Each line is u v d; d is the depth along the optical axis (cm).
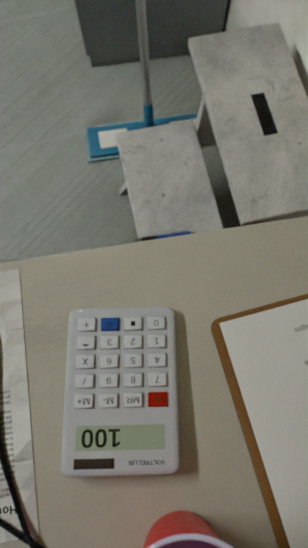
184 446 36.2
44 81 136.2
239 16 117.6
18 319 39.2
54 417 36.8
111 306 39.6
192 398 37.3
